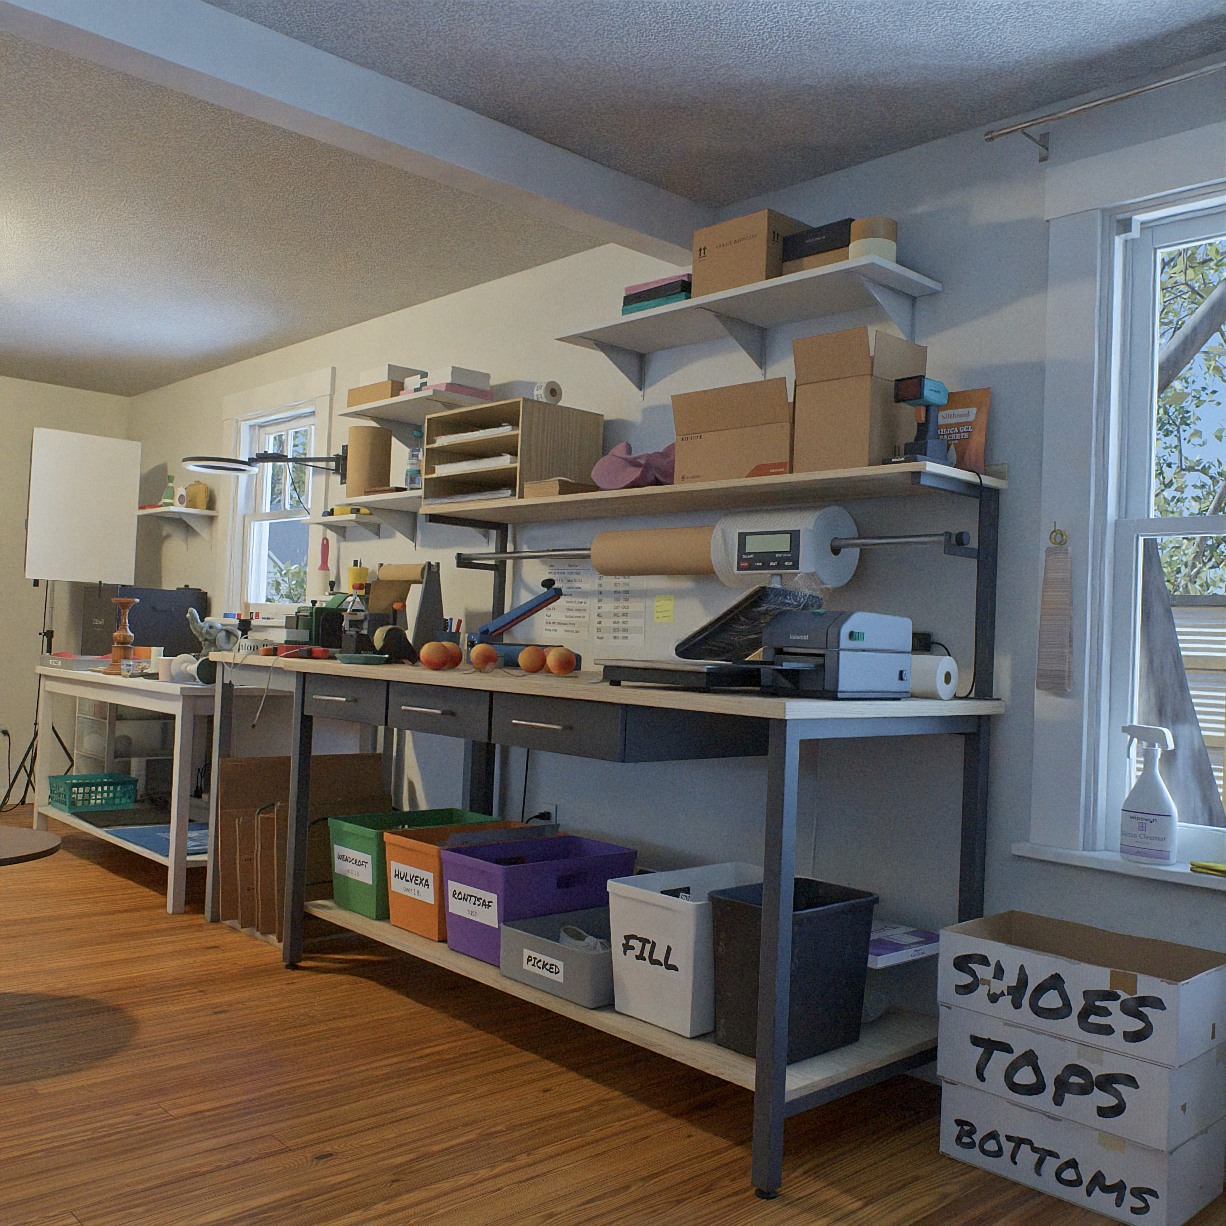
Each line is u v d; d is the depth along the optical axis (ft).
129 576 18.802
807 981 7.432
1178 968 7.411
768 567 8.620
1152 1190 6.589
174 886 12.908
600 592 11.757
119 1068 8.394
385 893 10.684
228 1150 7.163
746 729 8.788
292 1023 9.531
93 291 14.417
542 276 12.684
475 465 11.523
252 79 7.794
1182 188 7.714
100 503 18.481
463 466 11.669
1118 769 8.060
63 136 9.780
